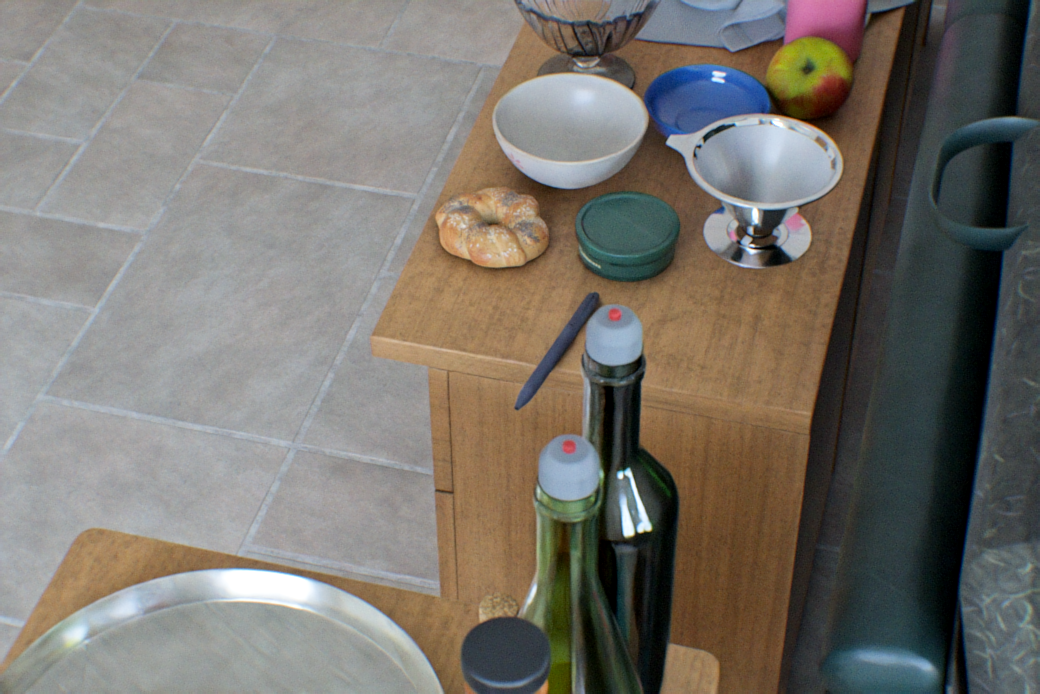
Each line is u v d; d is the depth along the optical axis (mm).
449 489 1599
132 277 2527
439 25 2966
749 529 1534
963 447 1162
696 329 1507
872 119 1712
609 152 1651
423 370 2391
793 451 1465
